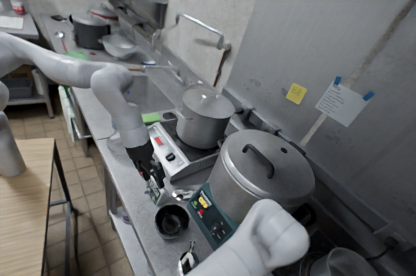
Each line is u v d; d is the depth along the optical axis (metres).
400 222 0.746
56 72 0.474
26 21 1.830
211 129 0.938
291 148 0.802
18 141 1.073
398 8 0.634
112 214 1.415
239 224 0.710
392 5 0.642
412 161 0.685
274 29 0.961
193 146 1.008
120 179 0.889
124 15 2.298
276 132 1.038
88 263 1.373
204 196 0.780
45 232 0.807
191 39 1.460
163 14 1.674
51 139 1.138
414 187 0.695
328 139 0.879
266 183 0.621
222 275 0.270
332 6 0.765
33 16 2.051
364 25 0.705
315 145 0.928
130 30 2.195
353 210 0.835
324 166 0.917
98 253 1.431
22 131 2.023
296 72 0.924
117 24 1.851
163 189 0.806
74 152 2.002
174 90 1.608
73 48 1.683
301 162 0.747
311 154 0.952
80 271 1.332
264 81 1.064
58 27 1.918
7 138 0.826
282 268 0.684
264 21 0.992
